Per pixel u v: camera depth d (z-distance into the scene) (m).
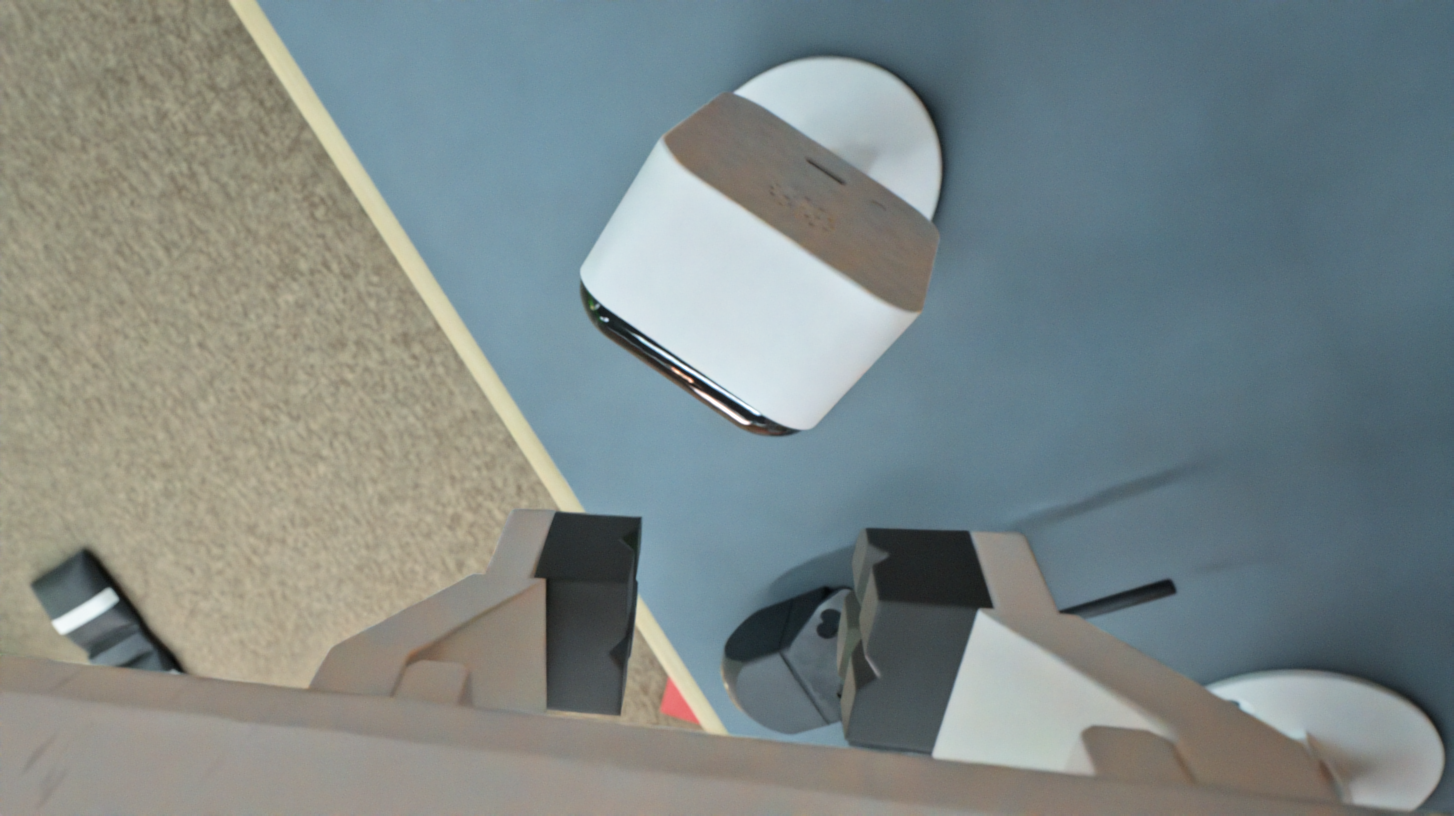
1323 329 0.211
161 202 1.376
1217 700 0.073
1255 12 0.188
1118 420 0.237
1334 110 0.191
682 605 0.323
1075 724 0.079
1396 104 0.187
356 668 0.087
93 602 1.915
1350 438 0.219
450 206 0.281
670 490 0.301
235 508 1.663
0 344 1.692
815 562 0.294
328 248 1.300
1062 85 0.207
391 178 0.284
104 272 1.496
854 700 0.097
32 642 2.206
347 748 0.066
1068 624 0.083
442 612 0.094
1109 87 0.204
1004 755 0.088
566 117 0.254
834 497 0.280
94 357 1.608
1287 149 0.197
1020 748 0.086
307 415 1.478
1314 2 0.184
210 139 1.286
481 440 1.364
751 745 0.064
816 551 0.291
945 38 0.211
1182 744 0.069
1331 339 0.211
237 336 1.451
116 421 1.672
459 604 0.095
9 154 1.448
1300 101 0.192
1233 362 0.221
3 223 1.530
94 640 2.009
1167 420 0.233
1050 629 0.083
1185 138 0.203
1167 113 0.202
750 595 0.310
